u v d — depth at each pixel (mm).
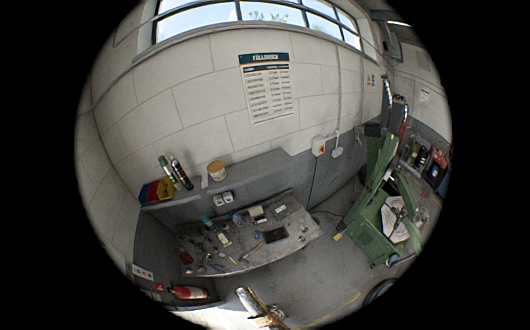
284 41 562
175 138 583
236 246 742
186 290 266
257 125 752
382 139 2325
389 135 468
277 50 581
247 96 651
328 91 853
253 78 615
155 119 484
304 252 1147
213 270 524
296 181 1169
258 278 884
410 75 907
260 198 1074
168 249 601
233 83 592
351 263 727
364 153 1814
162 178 631
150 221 608
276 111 759
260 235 824
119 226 214
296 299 503
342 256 892
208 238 756
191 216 868
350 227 1091
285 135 871
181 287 269
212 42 436
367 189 695
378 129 788
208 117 620
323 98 863
